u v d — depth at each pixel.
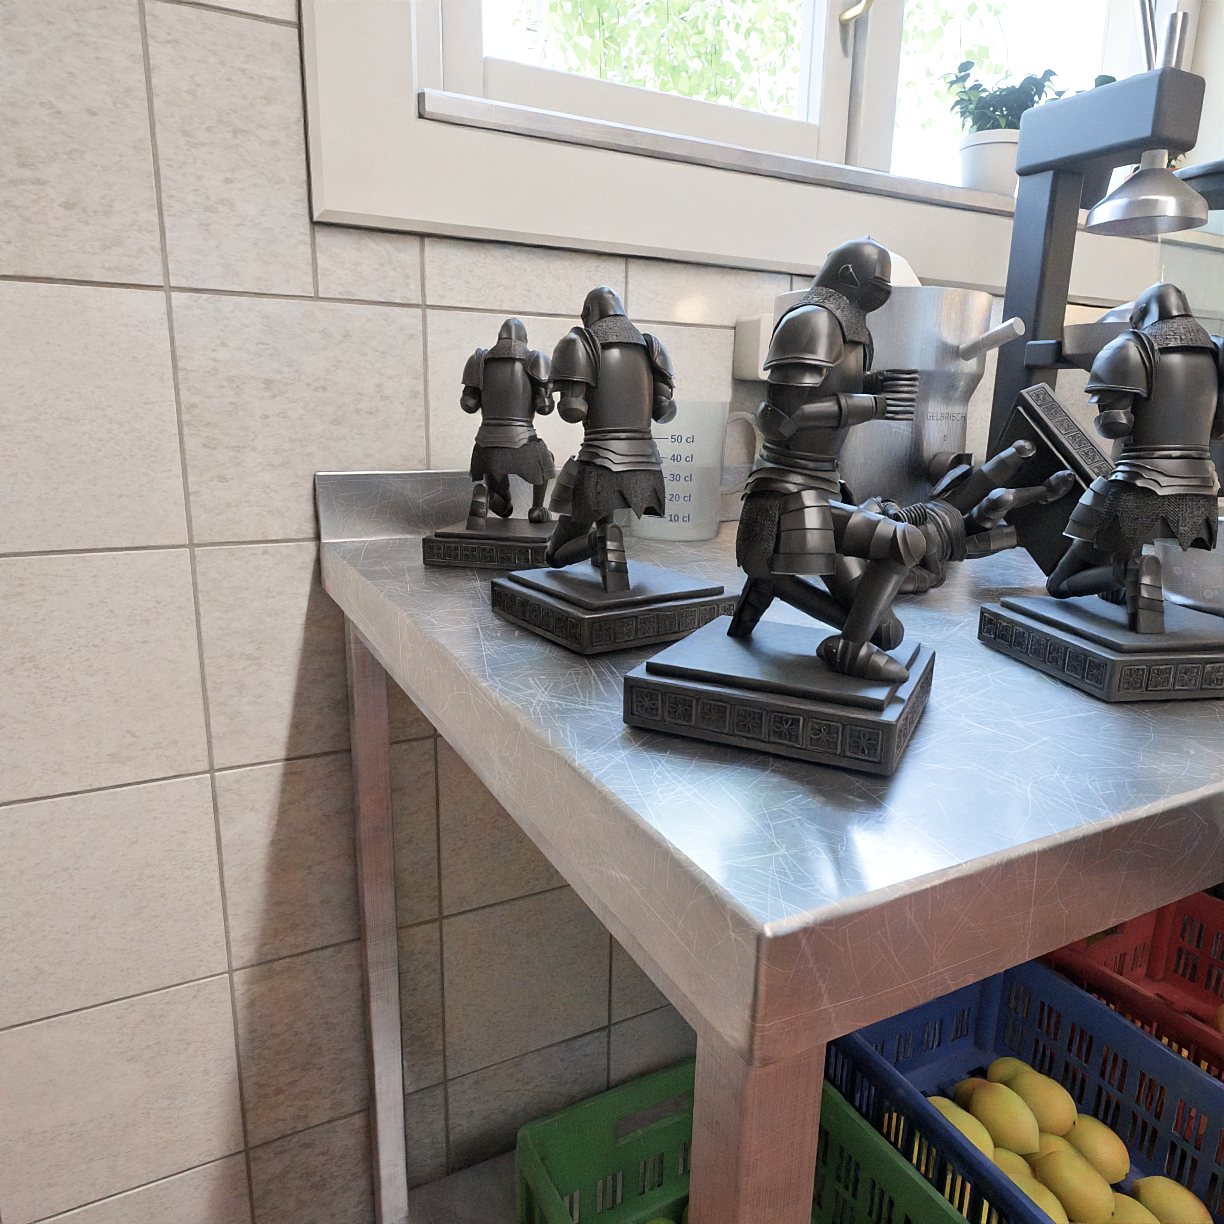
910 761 0.321
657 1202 0.912
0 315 0.632
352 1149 0.918
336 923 0.855
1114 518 0.415
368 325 0.750
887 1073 0.891
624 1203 0.889
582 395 0.457
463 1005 0.943
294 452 0.744
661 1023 1.084
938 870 0.246
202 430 0.708
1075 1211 0.848
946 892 0.246
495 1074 0.983
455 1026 0.944
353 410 0.759
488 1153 1.002
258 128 0.681
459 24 0.847
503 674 0.410
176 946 0.788
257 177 0.688
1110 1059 0.987
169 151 0.658
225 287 0.694
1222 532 0.538
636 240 0.831
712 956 0.238
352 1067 0.897
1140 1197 0.896
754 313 0.925
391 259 0.747
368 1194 0.939
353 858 0.848
